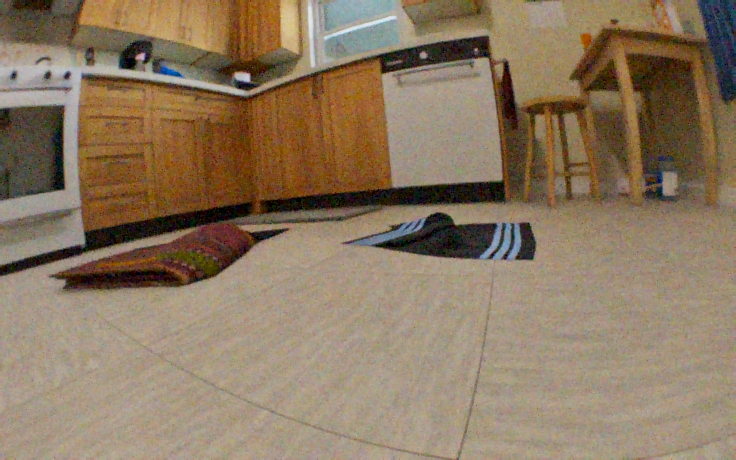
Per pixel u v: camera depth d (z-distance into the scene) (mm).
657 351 153
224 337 279
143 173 1342
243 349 255
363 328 287
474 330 256
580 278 332
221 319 325
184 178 1602
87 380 175
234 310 352
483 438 133
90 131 1033
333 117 1786
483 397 167
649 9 931
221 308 360
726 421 61
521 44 1735
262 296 400
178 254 518
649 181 1075
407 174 1633
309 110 1846
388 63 1548
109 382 180
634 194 919
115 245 1221
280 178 2022
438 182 1572
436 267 465
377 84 1628
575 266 379
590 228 617
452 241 580
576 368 171
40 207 789
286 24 2209
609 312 233
